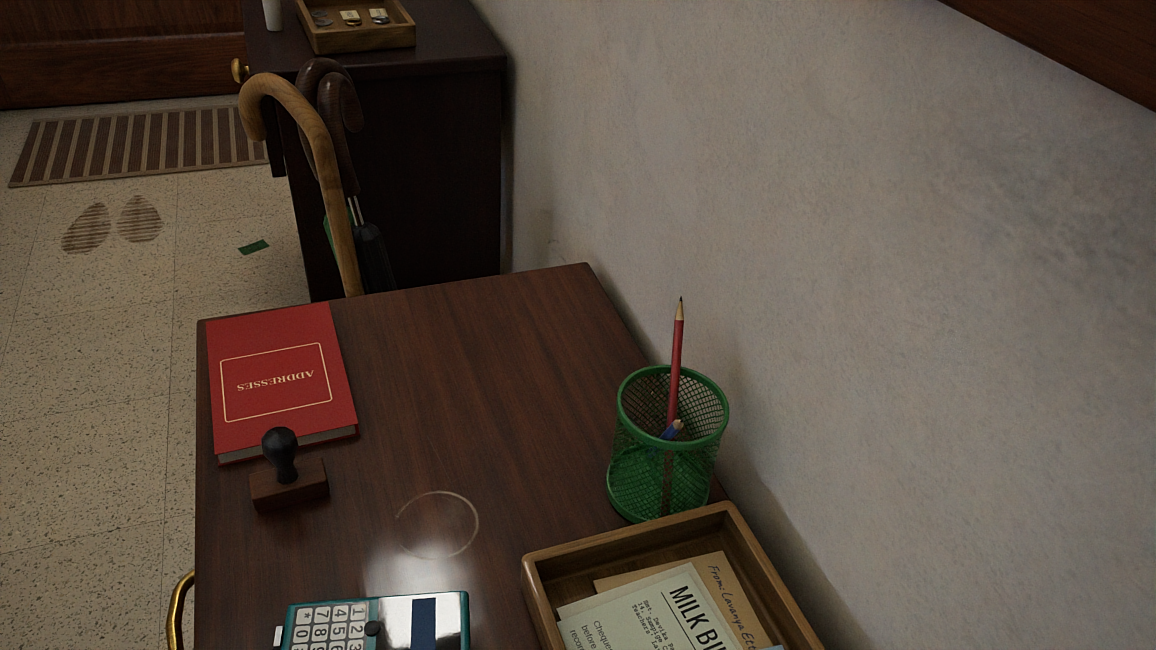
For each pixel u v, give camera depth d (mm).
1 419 1656
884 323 466
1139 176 312
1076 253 343
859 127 459
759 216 574
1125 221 320
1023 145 358
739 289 619
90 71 2653
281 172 1084
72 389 1731
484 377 746
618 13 749
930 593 467
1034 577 393
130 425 1663
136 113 2682
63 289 1981
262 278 2060
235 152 2526
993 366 395
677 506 612
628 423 577
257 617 554
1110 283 330
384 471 655
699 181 651
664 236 733
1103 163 325
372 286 1021
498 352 773
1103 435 345
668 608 559
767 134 548
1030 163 357
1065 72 334
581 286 861
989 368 398
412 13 1167
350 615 543
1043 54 325
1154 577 334
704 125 629
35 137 2521
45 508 1500
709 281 663
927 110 408
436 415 706
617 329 810
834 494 543
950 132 396
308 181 1102
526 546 609
